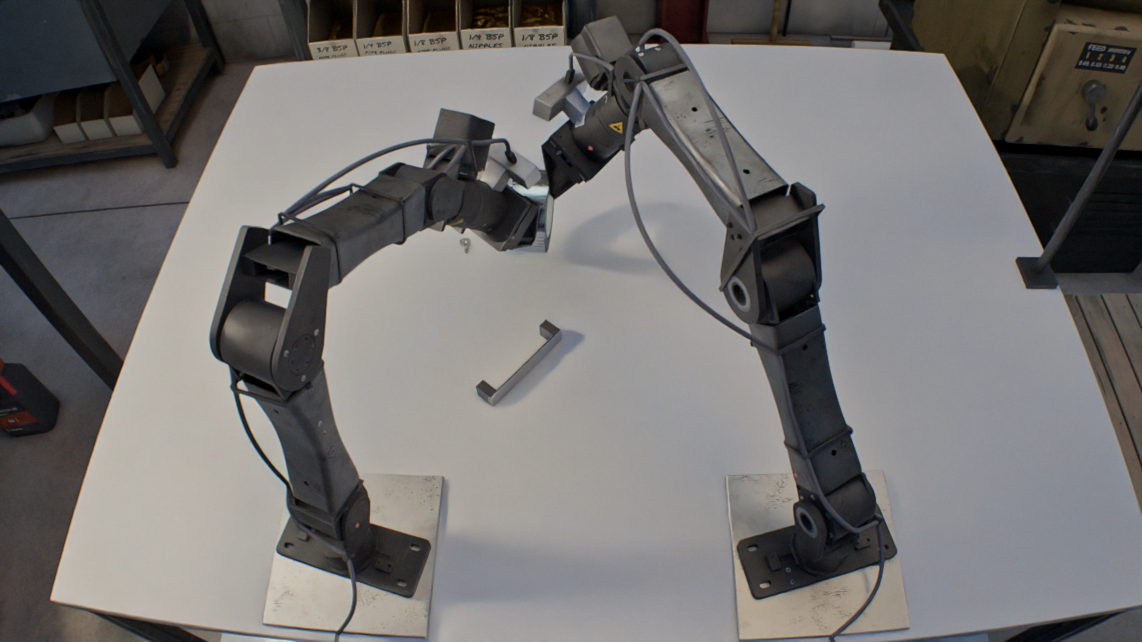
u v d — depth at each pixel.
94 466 0.972
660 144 1.301
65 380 1.969
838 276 1.107
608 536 0.890
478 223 0.899
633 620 0.826
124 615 0.846
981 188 1.208
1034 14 1.317
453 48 1.652
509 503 0.922
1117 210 1.777
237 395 0.639
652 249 0.670
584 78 0.911
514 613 0.838
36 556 1.638
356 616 0.833
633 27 2.776
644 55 0.751
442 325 1.092
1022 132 1.569
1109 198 1.743
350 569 0.796
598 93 1.397
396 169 0.786
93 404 1.916
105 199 2.433
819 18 2.701
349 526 0.776
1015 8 1.334
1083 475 0.880
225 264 1.190
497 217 0.918
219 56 2.799
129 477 0.960
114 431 1.006
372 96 1.435
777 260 0.689
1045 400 0.954
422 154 1.319
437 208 0.776
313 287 0.597
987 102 1.517
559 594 0.850
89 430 1.865
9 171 2.603
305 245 0.631
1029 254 1.114
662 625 0.820
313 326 0.612
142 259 2.240
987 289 1.077
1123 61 1.372
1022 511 0.861
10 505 1.726
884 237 1.149
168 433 1.002
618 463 0.947
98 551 0.893
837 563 0.797
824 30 2.744
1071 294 1.850
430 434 0.986
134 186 2.460
